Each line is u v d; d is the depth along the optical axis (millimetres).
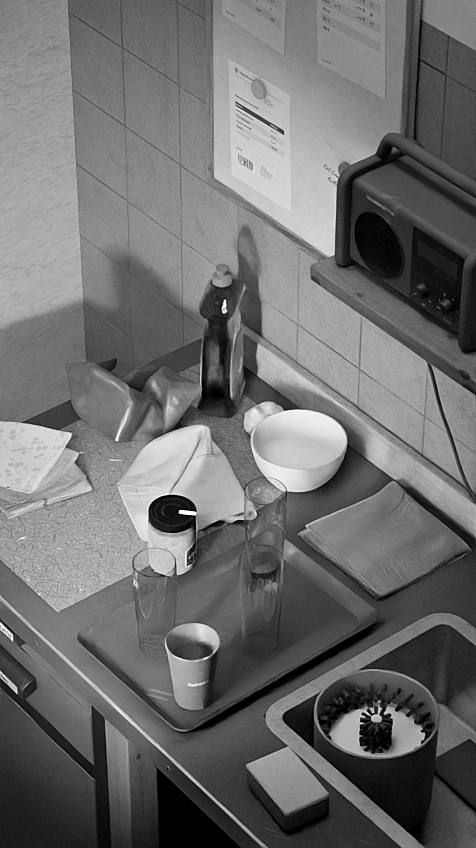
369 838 3268
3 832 4184
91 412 3924
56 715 3787
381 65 3436
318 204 3707
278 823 3289
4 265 4312
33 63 4113
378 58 3435
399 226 3270
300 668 3519
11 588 3652
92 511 3786
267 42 3639
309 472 3758
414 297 3308
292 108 3658
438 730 3430
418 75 3406
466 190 3209
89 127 4205
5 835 4182
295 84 3626
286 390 3997
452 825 3507
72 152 4276
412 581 3653
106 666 3509
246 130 3782
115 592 3645
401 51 3387
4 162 4187
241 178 3850
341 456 3783
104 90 4113
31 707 3856
